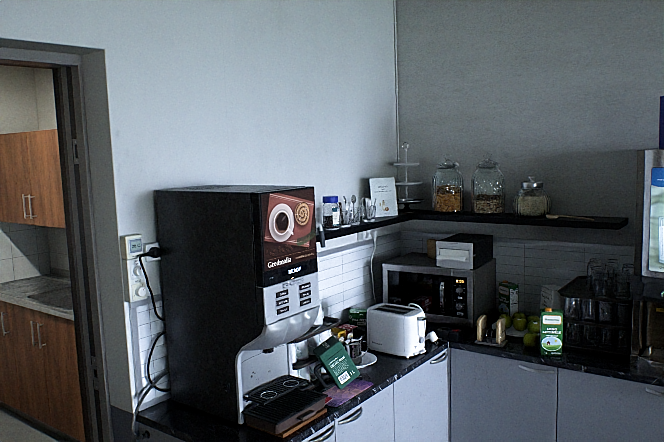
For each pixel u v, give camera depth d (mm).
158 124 2197
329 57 2994
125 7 2063
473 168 3295
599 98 2865
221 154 2451
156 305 2218
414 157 3506
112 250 2119
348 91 3137
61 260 4596
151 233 2195
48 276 4579
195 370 2132
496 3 3108
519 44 3063
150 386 2176
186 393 2180
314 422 2044
